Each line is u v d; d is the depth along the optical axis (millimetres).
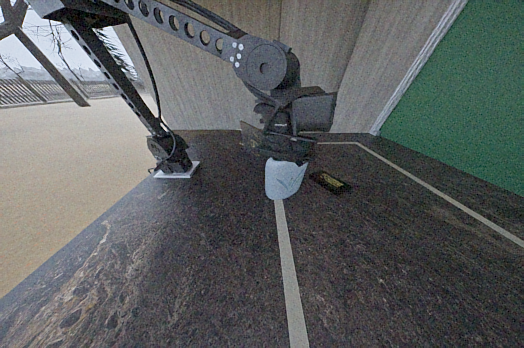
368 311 227
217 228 354
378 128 1014
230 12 1918
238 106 2870
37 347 193
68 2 220
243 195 459
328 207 418
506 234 347
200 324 213
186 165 575
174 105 2798
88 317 218
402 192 480
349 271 275
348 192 477
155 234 338
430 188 500
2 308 228
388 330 209
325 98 174
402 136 857
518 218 390
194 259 291
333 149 792
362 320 218
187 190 478
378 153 752
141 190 476
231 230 349
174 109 2857
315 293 246
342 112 1591
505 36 492
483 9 538
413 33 850
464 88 594
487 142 537
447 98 648
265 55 168
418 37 824
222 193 467
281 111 198
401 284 258
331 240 330
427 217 390
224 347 195
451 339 203
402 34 913
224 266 281
